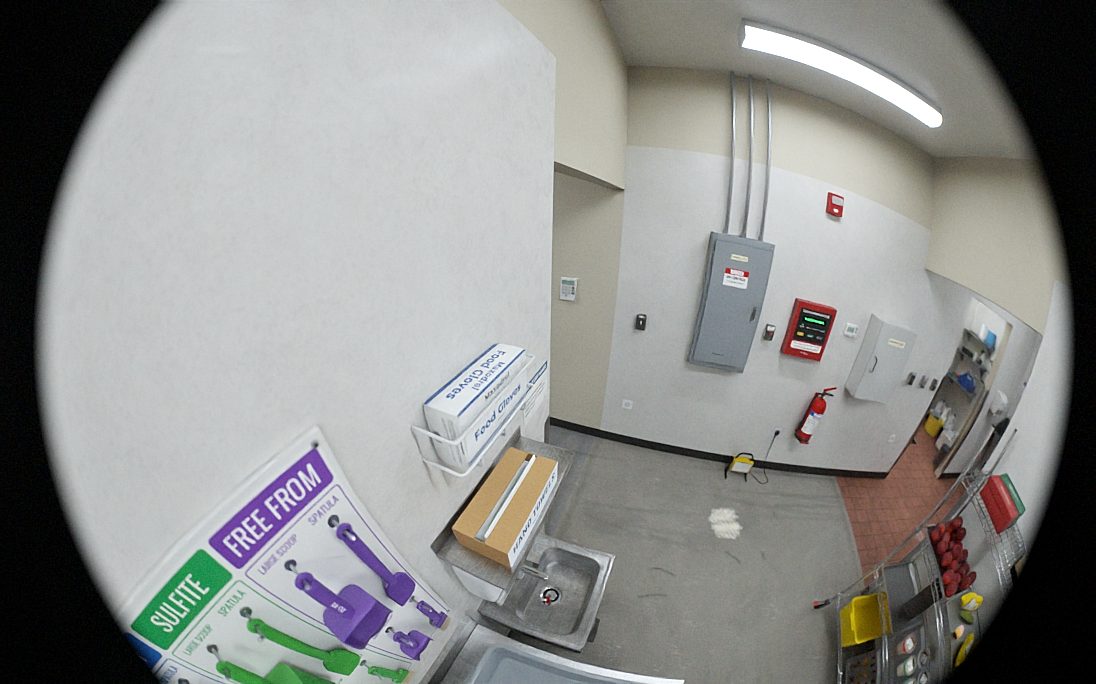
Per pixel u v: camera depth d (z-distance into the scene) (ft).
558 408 8.960
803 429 5.828
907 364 4.223
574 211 6.415
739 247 5.095
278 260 0.598
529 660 1.605
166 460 0.260
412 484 1.325
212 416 0.430
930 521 2.939
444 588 1.662
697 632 3.494
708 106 4.364
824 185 4.014
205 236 0.359
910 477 4.860
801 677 1.692
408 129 0.902
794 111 3.608
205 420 0.407
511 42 1.242
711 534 5.573
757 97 3.832
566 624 2.499
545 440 3.430
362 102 0.668
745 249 5.060
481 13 0.925
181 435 0.324
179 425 0.321
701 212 5.418
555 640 2.075
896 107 1.688
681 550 5.320
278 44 0.286
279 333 0.643
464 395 1.380
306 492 0.712
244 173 0.411
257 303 0.558
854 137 3.153
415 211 1.082
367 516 0.989
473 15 0.890
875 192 3.419
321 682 0.394
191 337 0.367
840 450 5.926
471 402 1.339
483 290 1.700
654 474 7.464
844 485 5.808
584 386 8.283
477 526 1.573
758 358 6.137
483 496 1.784
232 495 0.444
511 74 1.368
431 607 1.317
